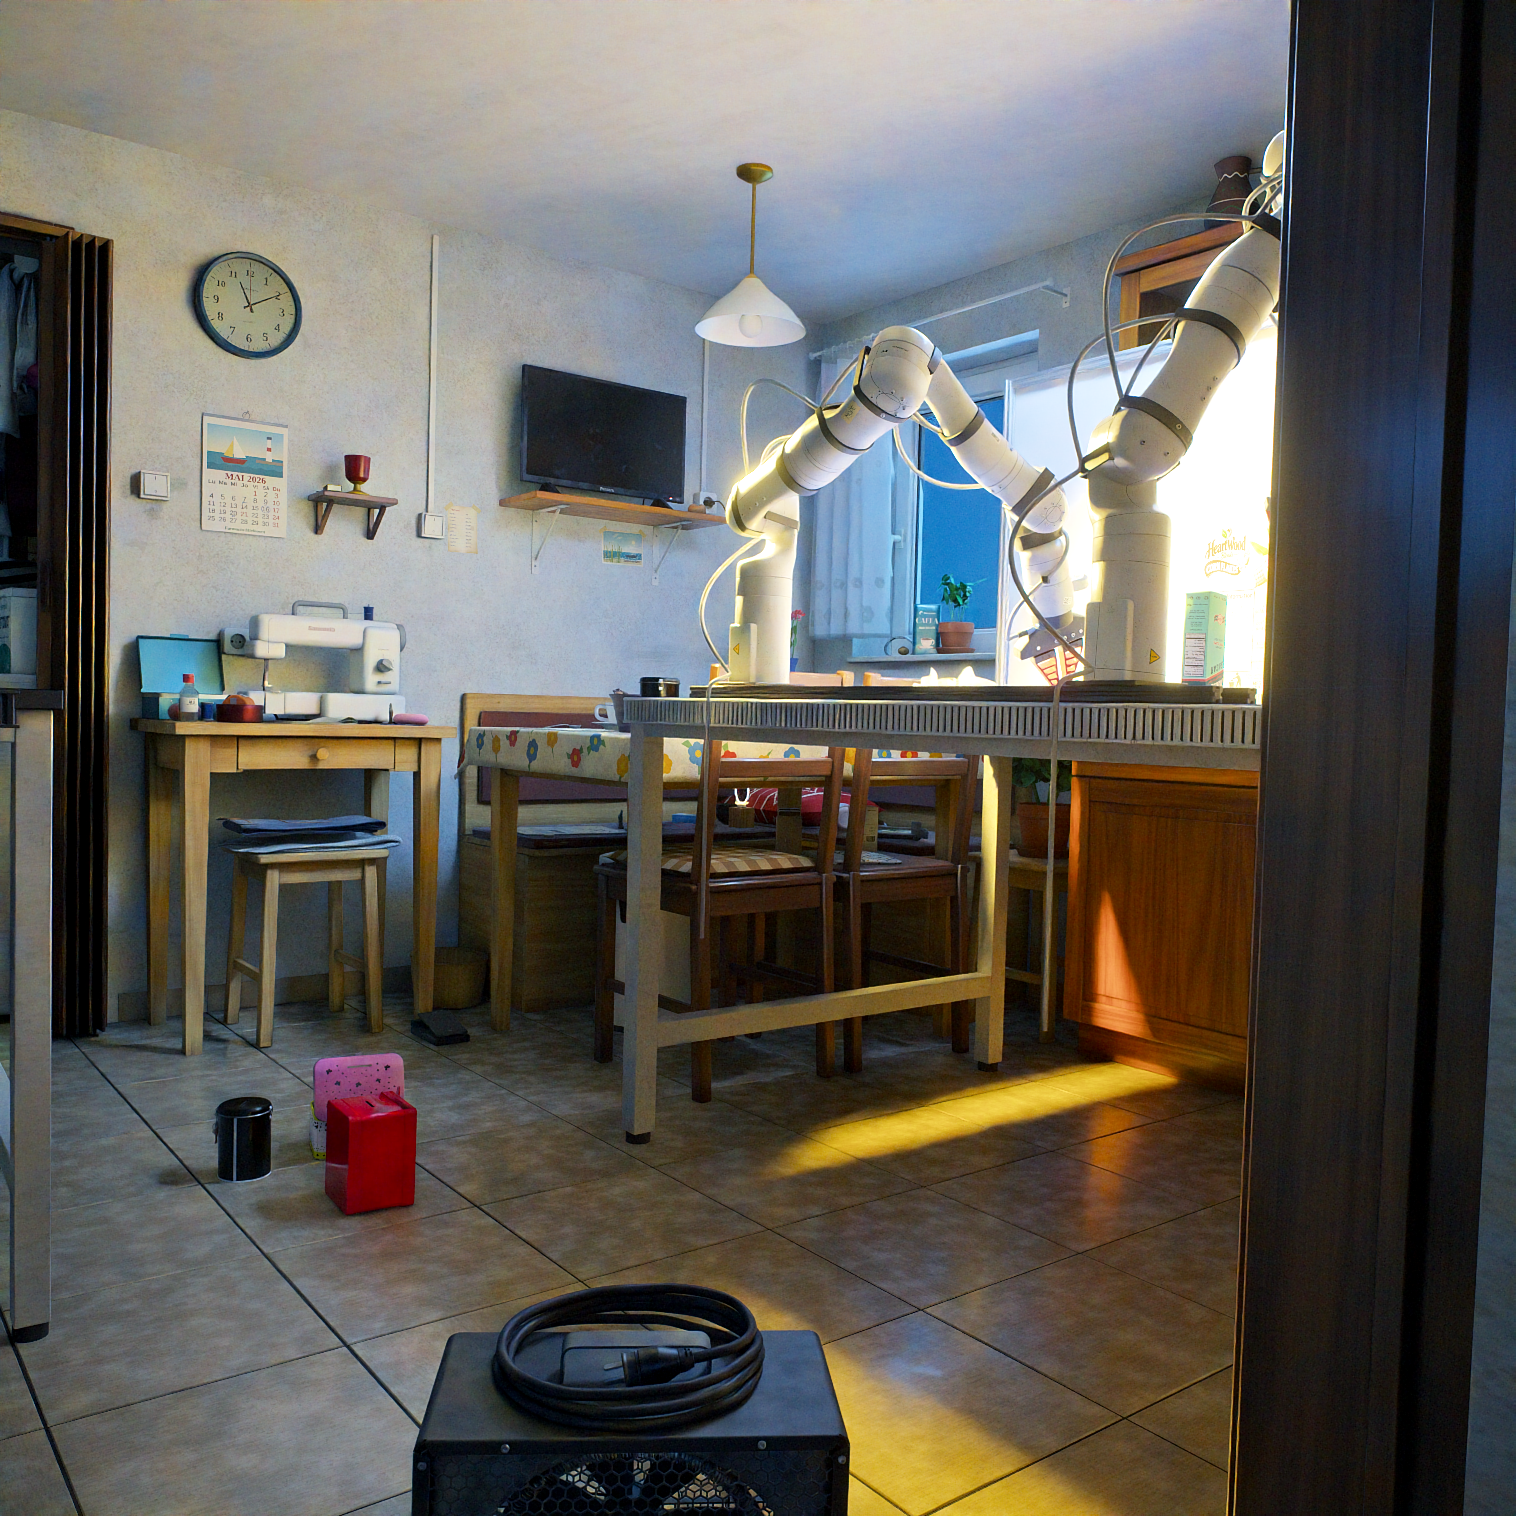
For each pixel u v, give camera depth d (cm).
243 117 300.6
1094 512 158.1
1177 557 264.3
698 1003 268.4
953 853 315.8
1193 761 146.3
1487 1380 67.1
